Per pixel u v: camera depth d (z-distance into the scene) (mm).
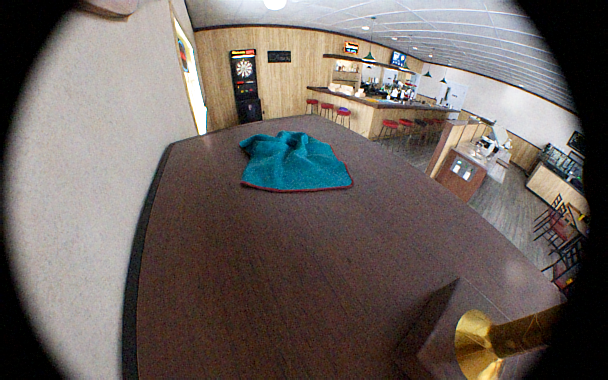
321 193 257
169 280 149
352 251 181
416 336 91
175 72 690
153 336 103
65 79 79
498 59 1815
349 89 3562
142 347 92
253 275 161
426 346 72
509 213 2005
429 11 1364
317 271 165
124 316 109
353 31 3532
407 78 6008
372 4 1683
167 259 168
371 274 159
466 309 82
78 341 53
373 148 384
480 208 2158
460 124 1799
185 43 1360
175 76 684
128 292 129
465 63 3429
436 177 2462
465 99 4832
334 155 345
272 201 245
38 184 59
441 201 240
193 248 182
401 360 83
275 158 296
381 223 211
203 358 98
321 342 114
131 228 196
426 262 162
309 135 430
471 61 2933
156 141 370
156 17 371
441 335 74
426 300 130
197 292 143
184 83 896
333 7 2043
